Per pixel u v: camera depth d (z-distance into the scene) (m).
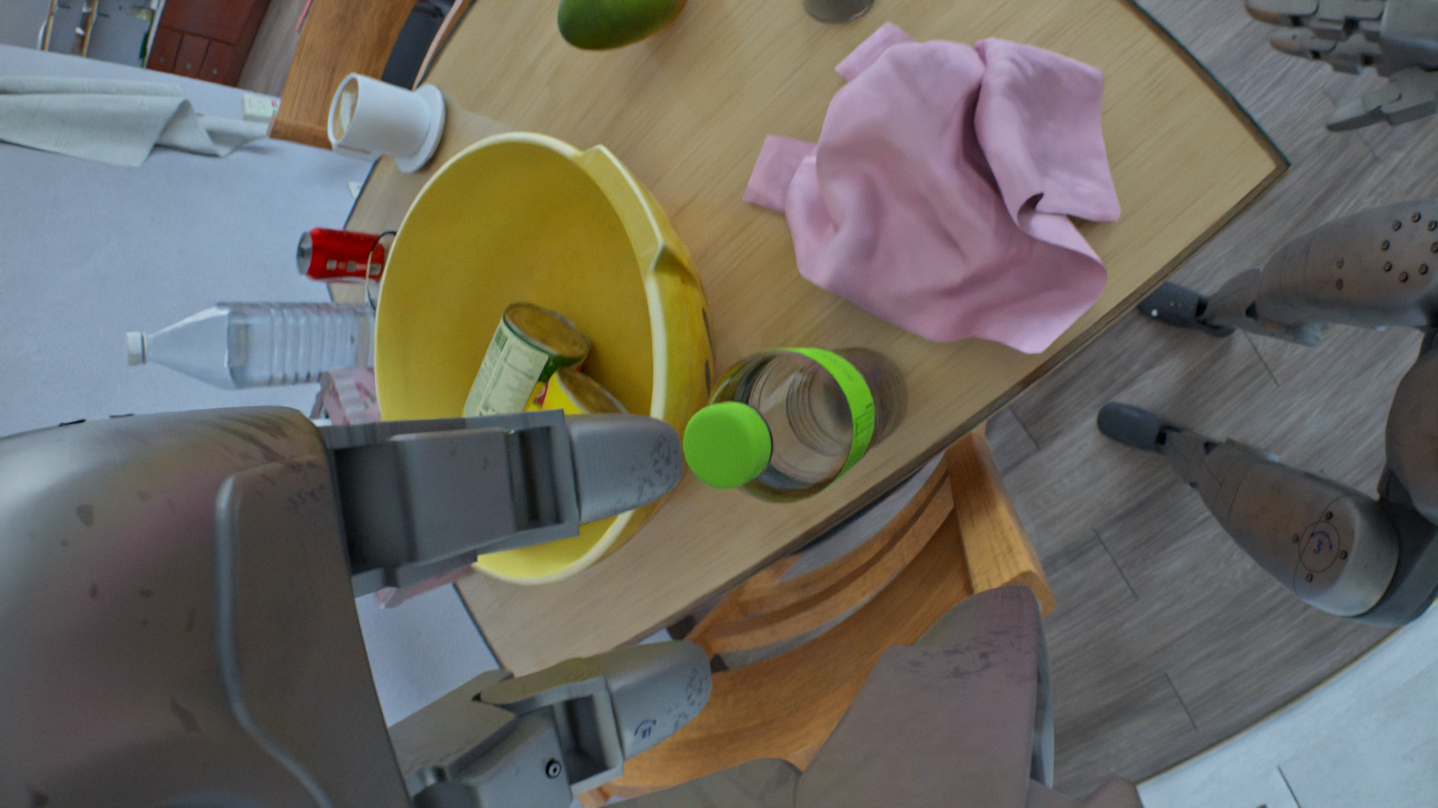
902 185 0.290
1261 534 0.338
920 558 0.377
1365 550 0.235
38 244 0.524
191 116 0.865
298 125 0.609
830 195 0.306
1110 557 0.905
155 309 0.698
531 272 0.468
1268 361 0.747
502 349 0.393
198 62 2.581
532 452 0.110
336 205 1.229
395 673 0.735
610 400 0.432
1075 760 0.940
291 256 1.029
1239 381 0.776
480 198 0.399
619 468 0.113
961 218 0.280
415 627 0.813
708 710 0.422
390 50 0.657
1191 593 0.832
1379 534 0.232
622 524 0.298
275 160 1.122
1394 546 0.223
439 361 0.459
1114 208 0.275
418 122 0.515
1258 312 0.501
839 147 0.292
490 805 0.071
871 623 0.370
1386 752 0.441
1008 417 0.980
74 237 0.593
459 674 0.820
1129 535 0.887
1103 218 0.275
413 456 0.072
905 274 0.314
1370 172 0.605
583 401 0.381
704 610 1.321
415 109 0.508
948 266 0.304
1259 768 0.665
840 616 1.163
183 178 0.858
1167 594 0.855
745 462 0.177
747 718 0.378
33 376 0.463
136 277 0.685
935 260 0.308
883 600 0.385
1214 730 0.802
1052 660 0.962
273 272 0.967
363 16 0.595
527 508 0.112
